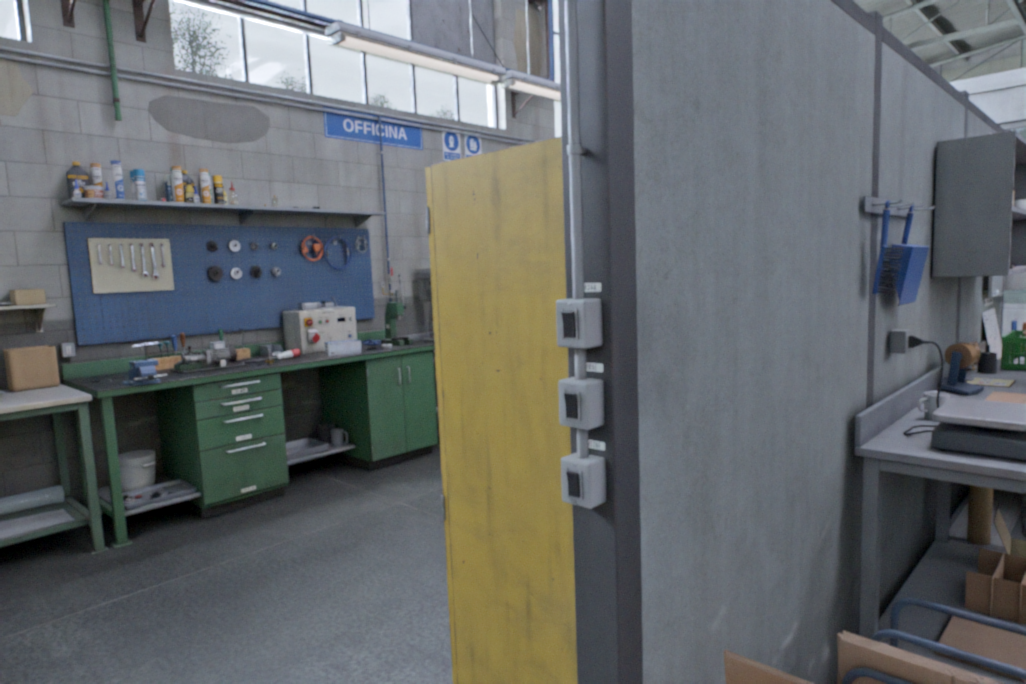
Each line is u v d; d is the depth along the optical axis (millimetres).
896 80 2281
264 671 2461
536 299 1309
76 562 3506
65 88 3988
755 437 1576
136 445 4378
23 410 3345
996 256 2624
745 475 1546
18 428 3908
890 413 2306
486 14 6577
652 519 1251
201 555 3533
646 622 1255
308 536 3737
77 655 2617
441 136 6124
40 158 3916
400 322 5895
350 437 5065
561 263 1255
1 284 3814
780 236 1622
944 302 3036
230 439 4111
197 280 4583
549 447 1329
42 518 3639
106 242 4154
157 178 4385
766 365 1601
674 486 1305
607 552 1180
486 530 1491
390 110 5699
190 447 4063
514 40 6749
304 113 5122
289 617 2848
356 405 4955
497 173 1344
